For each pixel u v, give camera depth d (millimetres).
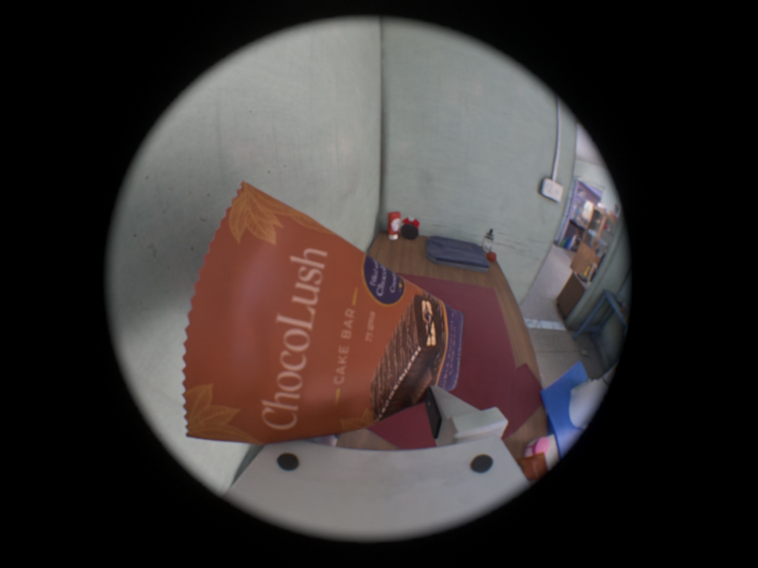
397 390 67
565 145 458
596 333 964
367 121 624
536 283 2001
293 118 245
